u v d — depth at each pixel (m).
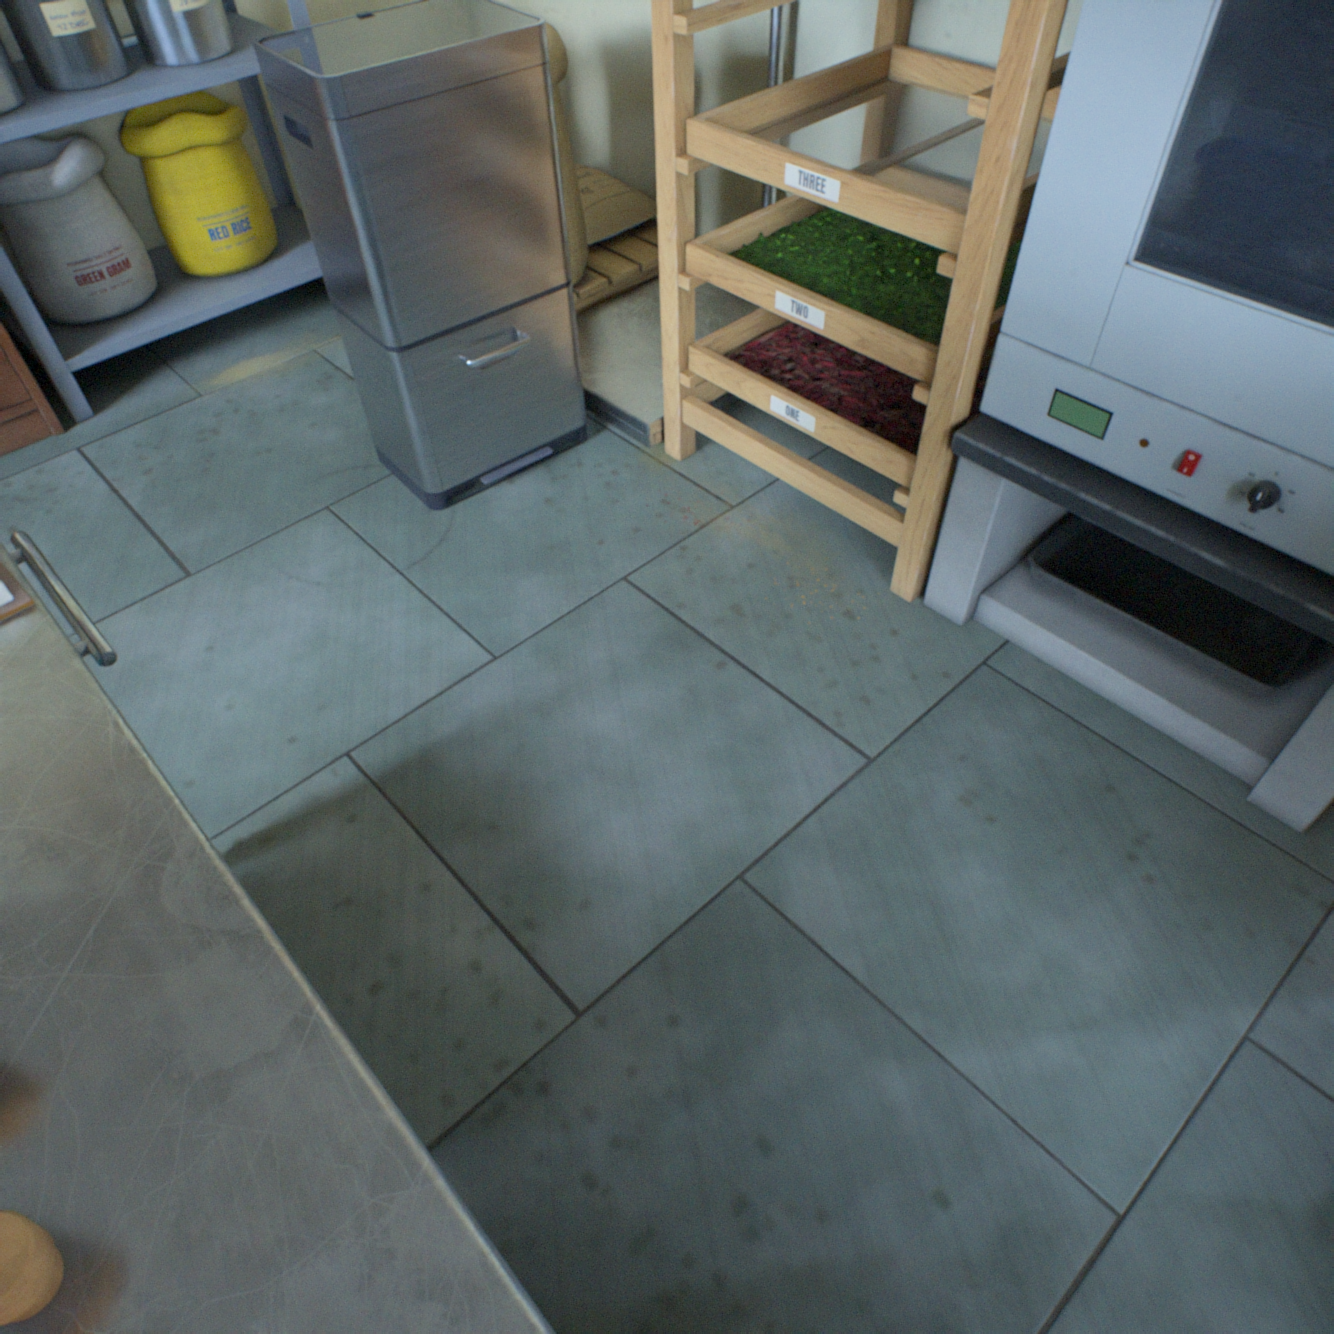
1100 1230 1.001
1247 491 1.119
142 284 2.131
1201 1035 1.132
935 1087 1.102
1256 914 1.233
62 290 2.035
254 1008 0.312
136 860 0.351
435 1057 1.145
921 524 1.513
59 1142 0.286
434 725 1.488
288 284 2.248
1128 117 1.004
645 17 2.133
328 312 2.389
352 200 1.412
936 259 1.589
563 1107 1.101
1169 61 0.950
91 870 0.348
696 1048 1.141
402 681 1.552
